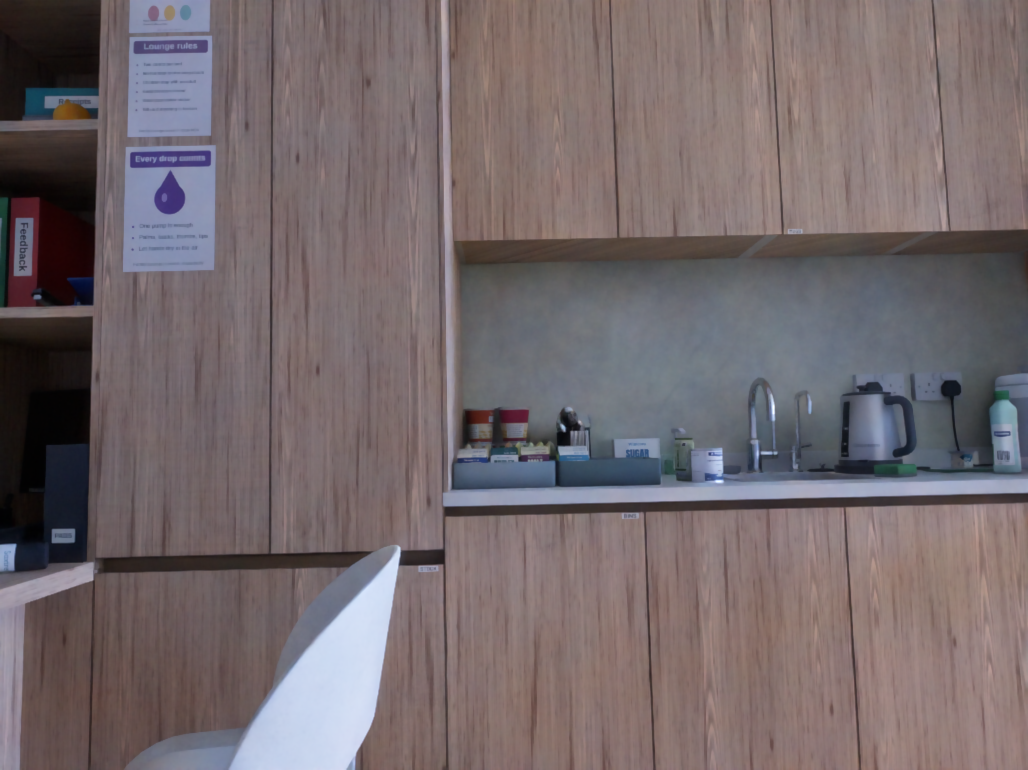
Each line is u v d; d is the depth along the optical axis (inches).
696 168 75.16
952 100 75.96
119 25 65.62
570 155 75.19
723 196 74.92
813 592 61.77
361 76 65.36
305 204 64.33
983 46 76.48
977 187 75.18
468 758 60.44
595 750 60.56
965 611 61.72
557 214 74.65
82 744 60.33
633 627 61.43
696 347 86.29
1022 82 76.17
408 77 65.39
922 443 85.50
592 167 75.09
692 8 76.62
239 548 61.77
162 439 62.50
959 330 86.67
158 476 62.23
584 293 86.75
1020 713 61.04
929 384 85.13
